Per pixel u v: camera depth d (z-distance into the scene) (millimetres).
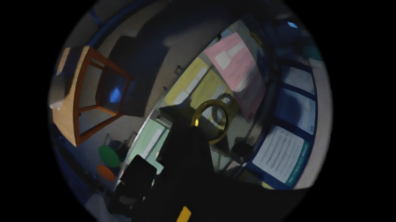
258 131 335
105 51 614
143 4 566
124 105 853
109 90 754
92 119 690
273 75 345
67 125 101
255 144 338
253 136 323
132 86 855
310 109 141
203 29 993
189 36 956
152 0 584
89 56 140
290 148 192
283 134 250
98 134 744
